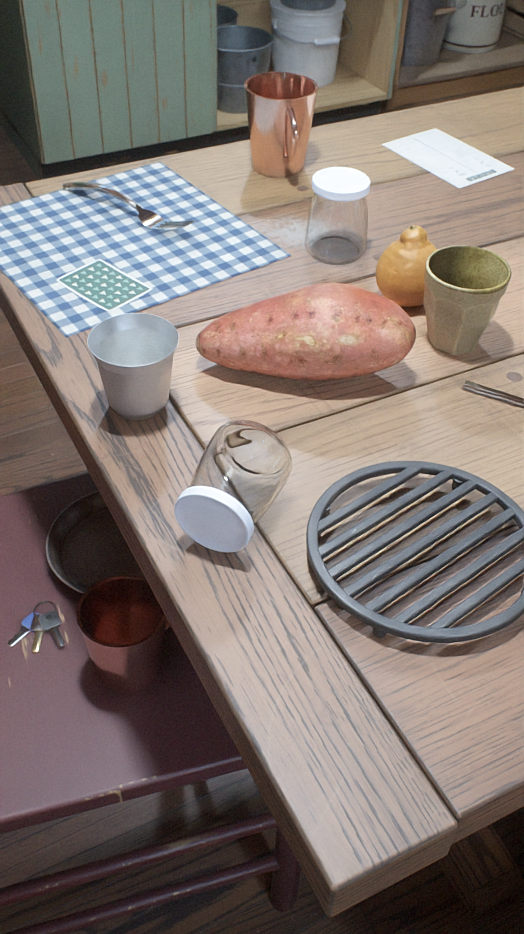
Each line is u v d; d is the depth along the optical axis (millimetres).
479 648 652
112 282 982
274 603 676
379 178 1176
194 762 913
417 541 701
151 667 941
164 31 2564
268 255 1031
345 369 829
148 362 834
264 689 623
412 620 668
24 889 1010
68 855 1298
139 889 1266
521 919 1250
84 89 2564
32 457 1889
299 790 571
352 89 3080
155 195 1127
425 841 550
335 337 807
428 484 746
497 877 1243
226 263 1016
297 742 595
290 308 820
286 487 765
